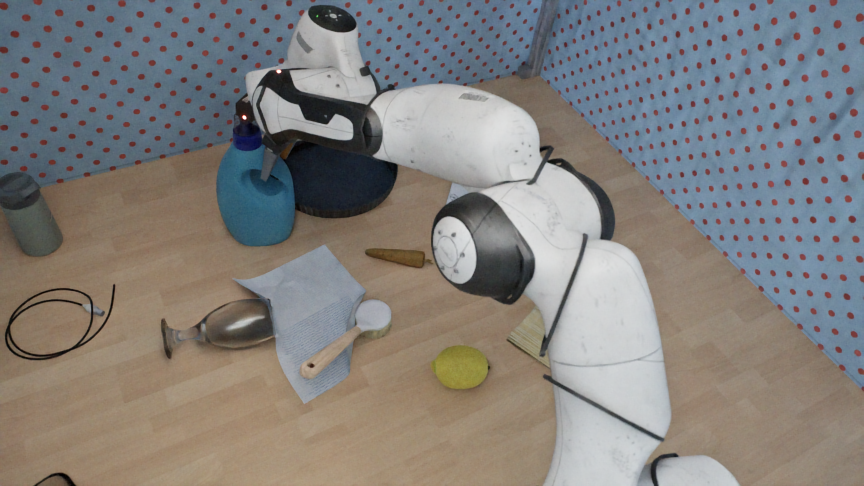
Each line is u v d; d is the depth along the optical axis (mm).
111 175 1408
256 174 1239
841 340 1238
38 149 1305
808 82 1145
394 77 1613
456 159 709
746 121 1279
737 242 1386
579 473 630
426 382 1152
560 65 1727
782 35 1162
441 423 1103
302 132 853
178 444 1036
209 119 1445
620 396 611
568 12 1639
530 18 1692
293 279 1271
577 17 1615
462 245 637
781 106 1204
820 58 1114
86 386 1085
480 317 1255
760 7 1183
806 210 1222
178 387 1100
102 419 1051
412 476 1039
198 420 1065
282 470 1025
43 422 1038
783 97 1195
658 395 623
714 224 1427
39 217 1193
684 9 1329
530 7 1666
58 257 1252
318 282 1272
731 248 1405
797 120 1185
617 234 1439
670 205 1518
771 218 1294
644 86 1487
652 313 628
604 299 607
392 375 1154
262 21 1343
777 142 1233
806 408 1192
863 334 1195
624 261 618
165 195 1385
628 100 1545
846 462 1129
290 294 1247
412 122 751
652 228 1462
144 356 1132
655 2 1389
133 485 988
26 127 1262
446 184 1491
